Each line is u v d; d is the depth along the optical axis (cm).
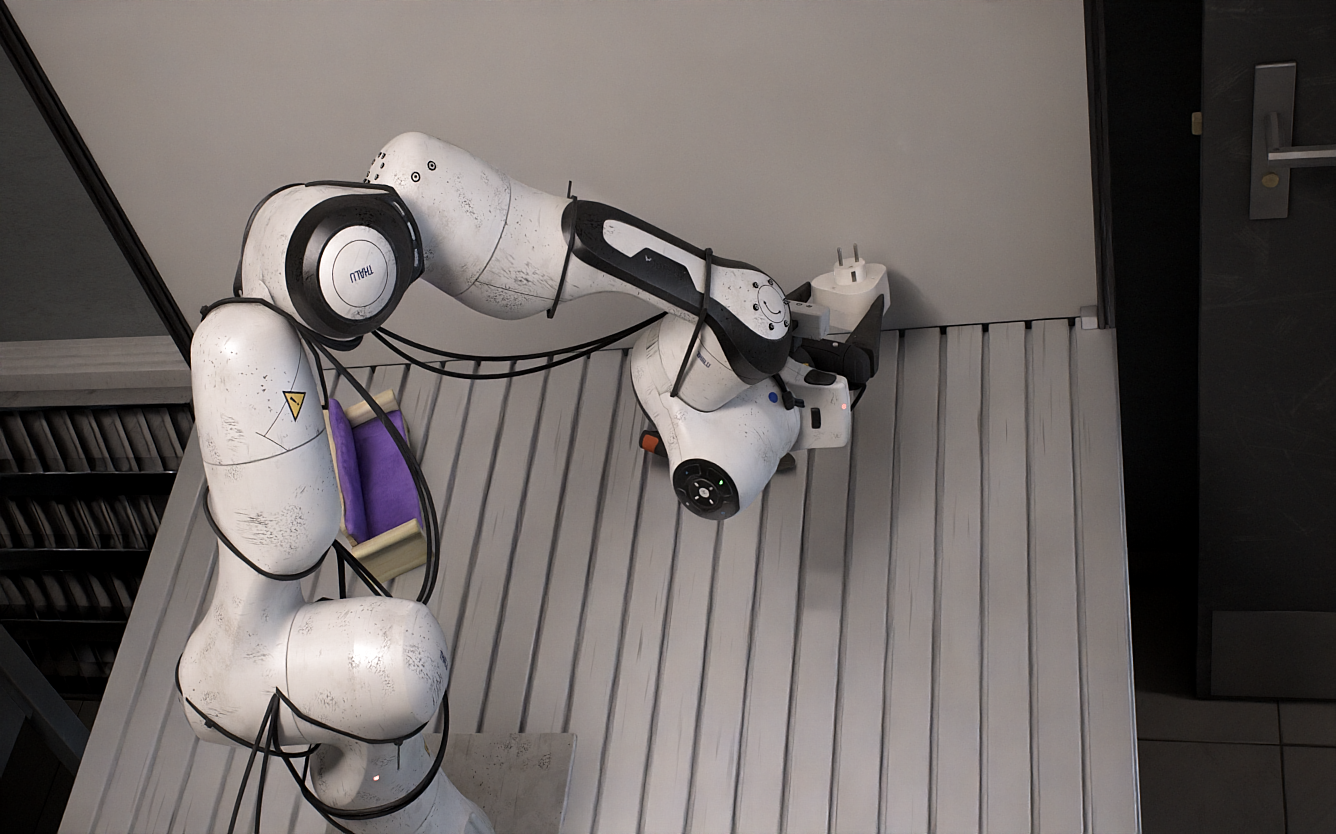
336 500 146.8
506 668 188.8
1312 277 190.8
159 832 188.0
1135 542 261.9
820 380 168.8
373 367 266.5
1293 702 250.6
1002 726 169.4
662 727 179.3
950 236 190.7
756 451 162.2
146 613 207.0
